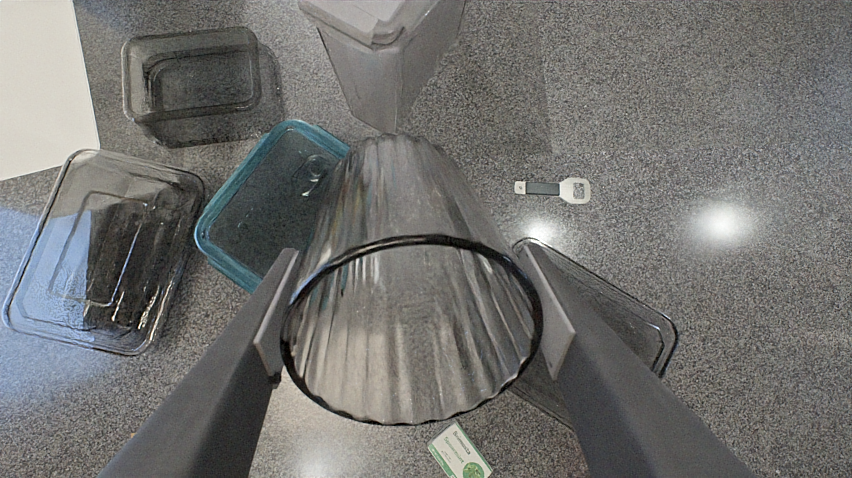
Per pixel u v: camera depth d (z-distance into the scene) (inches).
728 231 20.04
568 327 3.06
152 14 21.14
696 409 18.49
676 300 19.35
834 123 21.26
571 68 21.36
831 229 20.22
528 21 21.78
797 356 19.06
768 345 19.11
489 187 20.06
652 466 2.12
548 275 3.63
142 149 19.84
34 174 19.45
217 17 21.23
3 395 17.69
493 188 20.05
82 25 20.90
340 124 20.40
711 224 20.08
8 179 19.36
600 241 19.74
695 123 21.02
